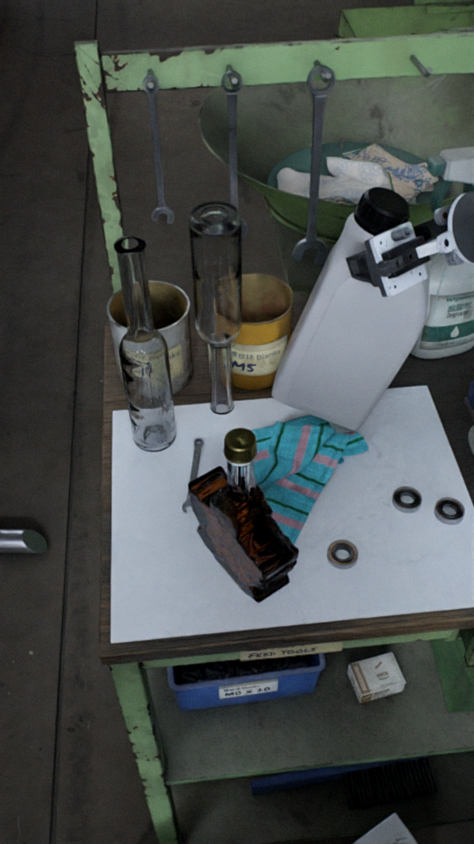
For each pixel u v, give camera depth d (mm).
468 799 1248
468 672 1063
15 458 1933
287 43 791
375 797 1232
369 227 660
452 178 813
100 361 2173
